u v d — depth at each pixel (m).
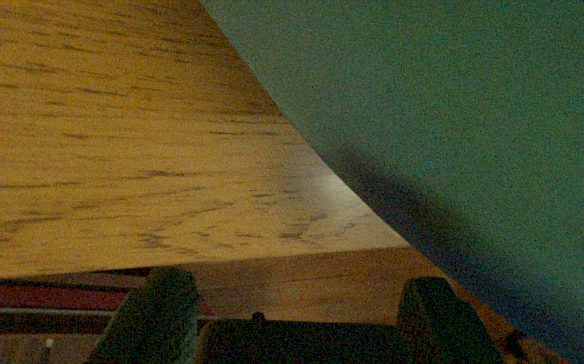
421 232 0.163
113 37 0.216
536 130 0.071
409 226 0.171
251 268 1.276
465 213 0.116
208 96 0.245
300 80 0.147
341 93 0.123
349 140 0.152
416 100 0.092
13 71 0.201
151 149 0.237
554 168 0.075
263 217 0.281
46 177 0.217
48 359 0.792
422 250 0.182
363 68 0.100
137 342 0.114
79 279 0.947
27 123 0.208
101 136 0.224
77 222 0.229
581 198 0.075
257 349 0.072
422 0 0.069
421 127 0.099
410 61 0.083
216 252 0.271
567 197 0.078
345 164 0.185
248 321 0.078
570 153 0.069
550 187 0.079
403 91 0.094
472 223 0.118
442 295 0.136
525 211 0.092
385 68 0.092
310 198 0.294
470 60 0.071
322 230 0.306
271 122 0.267
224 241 0.272
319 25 0.102
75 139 0.219
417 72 0.084
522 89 0.067
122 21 0.216
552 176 0.077
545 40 0.058
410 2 0.071
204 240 0.265
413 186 0.133
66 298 0.850
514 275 0.123
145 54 0.224
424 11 0.070
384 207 0.182
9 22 0.196
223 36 0.241
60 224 0.225
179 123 0.241
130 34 0.219
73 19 0.207
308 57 0.123
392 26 0.080
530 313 0.136
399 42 0.082
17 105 0.204
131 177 0.236
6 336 0.706
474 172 0.096
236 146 0.260
